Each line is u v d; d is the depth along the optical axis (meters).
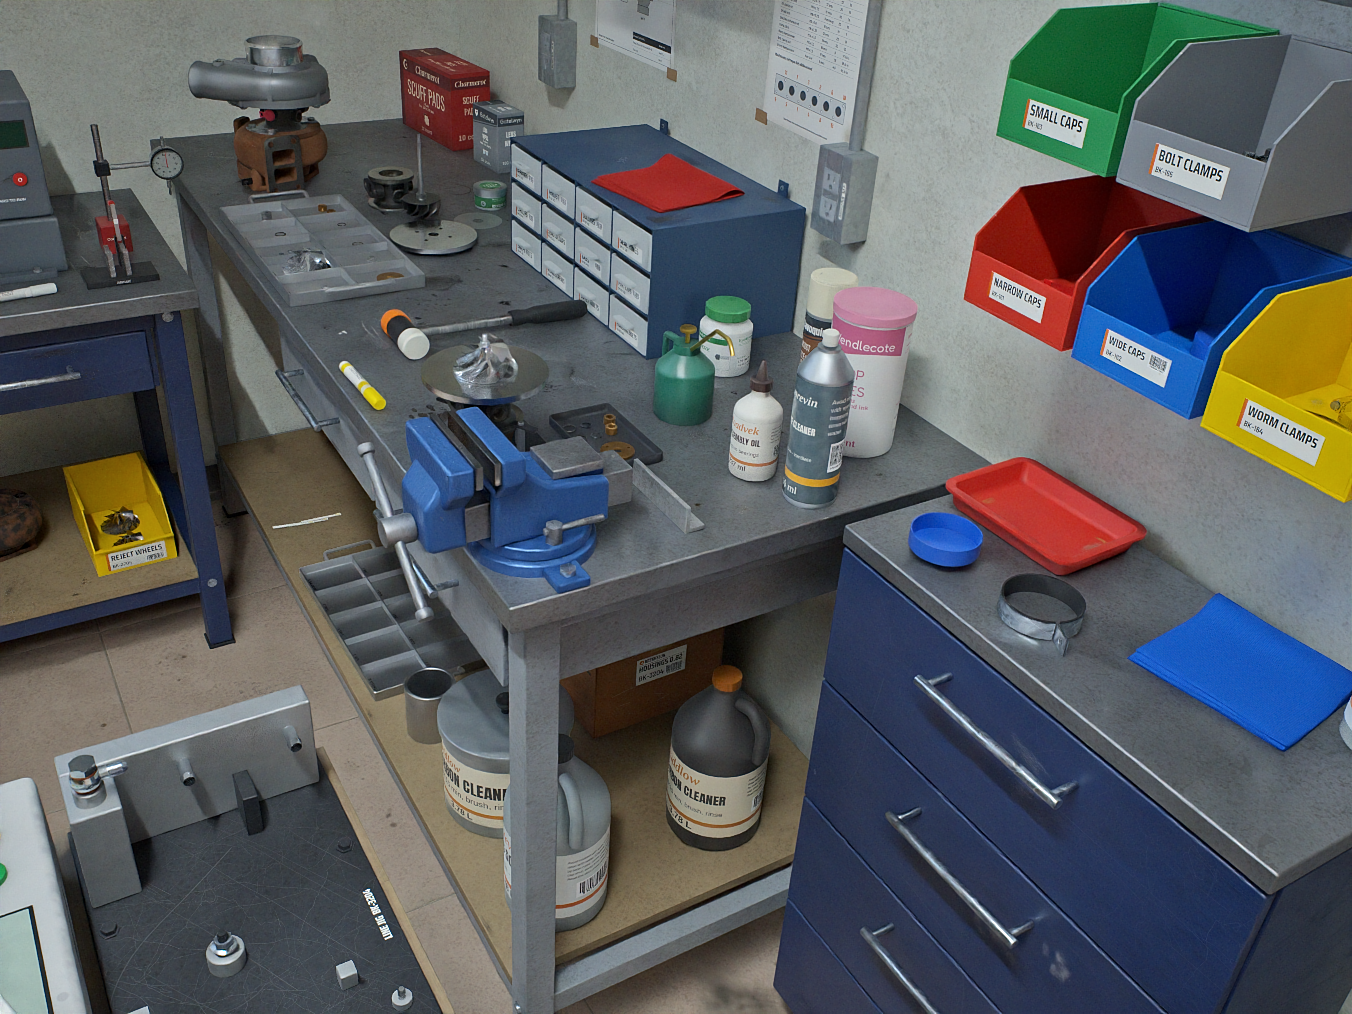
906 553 1.375
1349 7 1.077
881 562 1.372
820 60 1.733
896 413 1.589
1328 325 1.098
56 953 0.788
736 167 1.974
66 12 2.394
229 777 0.990
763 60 1.849
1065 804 1.206
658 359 1.641
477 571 1.341
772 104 1.852
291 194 2.252
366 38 2.709
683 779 1.876
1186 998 1.125
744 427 1.489
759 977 1.974
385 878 0.972
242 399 2.968
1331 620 1.246
